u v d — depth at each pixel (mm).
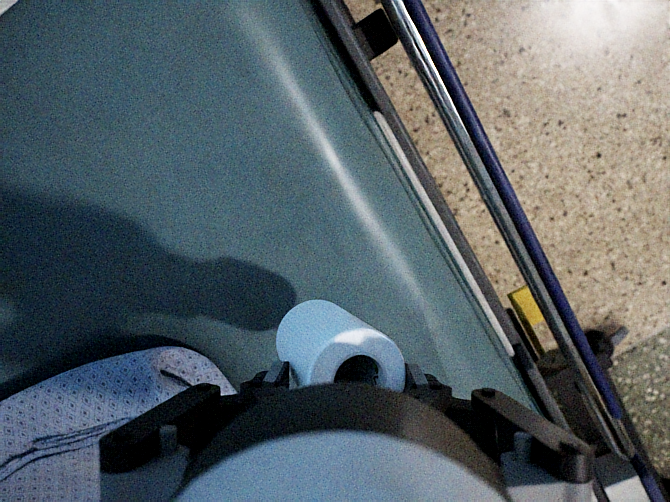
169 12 277
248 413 106
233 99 295
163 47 285
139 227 330
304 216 323
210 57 286
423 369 365
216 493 70
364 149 321
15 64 291
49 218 330
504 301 1076
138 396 322
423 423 94
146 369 324
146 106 298
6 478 366
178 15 278
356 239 327
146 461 144
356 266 335
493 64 888
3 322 365
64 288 351
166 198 321
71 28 282
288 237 329
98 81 293
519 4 848
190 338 363
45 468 369
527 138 937
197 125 302
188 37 282
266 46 285
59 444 355
